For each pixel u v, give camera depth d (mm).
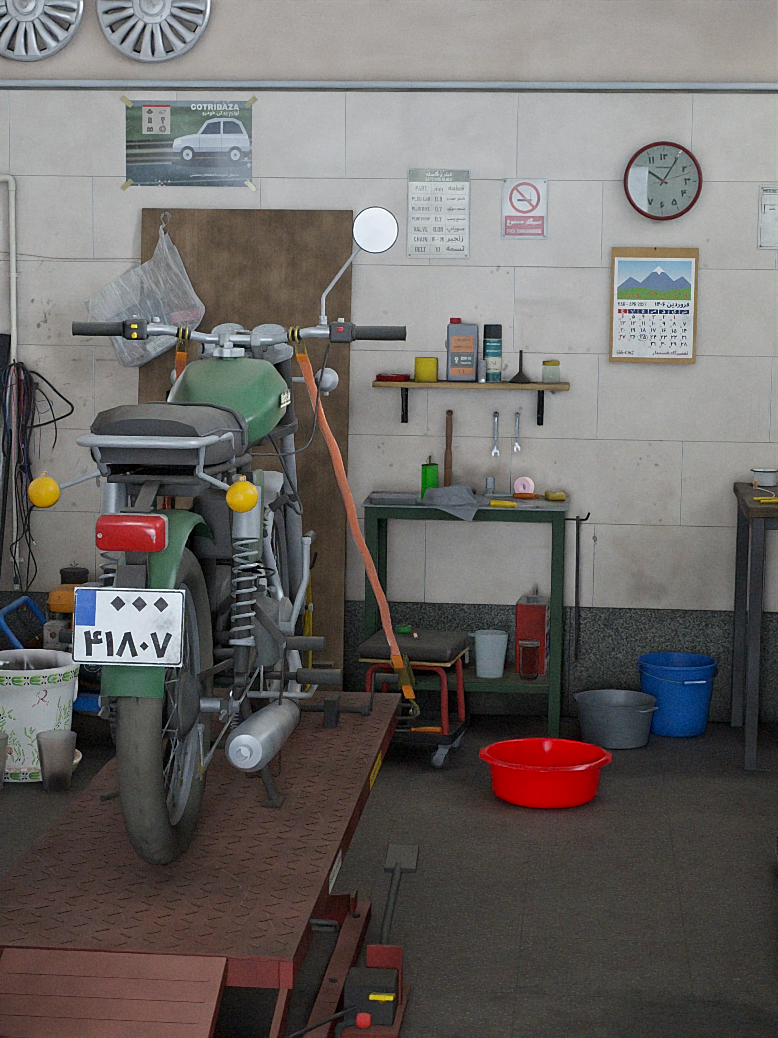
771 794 6568
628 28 7293
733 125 7290
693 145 7311
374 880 5641
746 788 6637
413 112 7388
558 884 5624
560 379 7459
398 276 7466
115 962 3539
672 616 7521
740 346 7384
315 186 7453
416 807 6372
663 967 4989
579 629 7559
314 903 3829
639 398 7441
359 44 7387
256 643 4438
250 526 4009
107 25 7418
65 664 6827
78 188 7534
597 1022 4632
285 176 7458
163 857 3850
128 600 3603
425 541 7580
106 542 3579
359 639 7639
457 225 7420
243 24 7416
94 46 7475
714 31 7267
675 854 5912
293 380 4896
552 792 6340
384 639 6901
